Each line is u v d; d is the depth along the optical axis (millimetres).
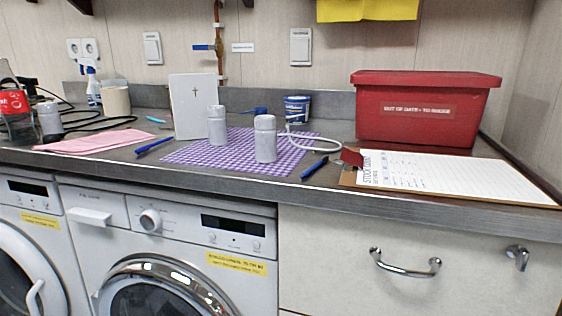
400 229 496
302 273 586
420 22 899
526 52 821
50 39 1345
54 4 1279
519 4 816
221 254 670
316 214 535
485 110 919
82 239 808
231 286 693
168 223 685
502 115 910
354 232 524
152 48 1181
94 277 846
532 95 767
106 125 965
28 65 1436
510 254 452
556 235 402
